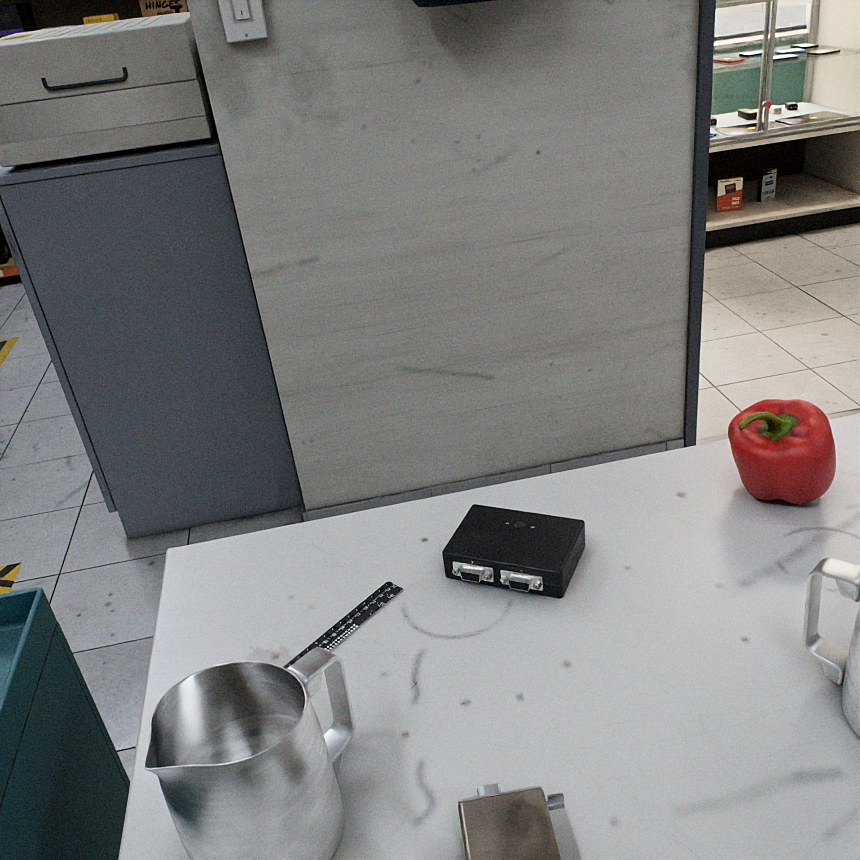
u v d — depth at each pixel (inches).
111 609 75.34
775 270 128.25
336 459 78.74
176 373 77.16
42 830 22.77
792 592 23.25
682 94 68.76
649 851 17.24
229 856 16.22
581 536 25.19
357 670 22.40
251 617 24.64
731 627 22.36
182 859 18.16
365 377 75.34
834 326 109.62
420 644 22.99
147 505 83.02
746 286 124.05
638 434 83.95
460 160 67.87
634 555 25.28
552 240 72.58
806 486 25.39
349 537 27.51
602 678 21.31
